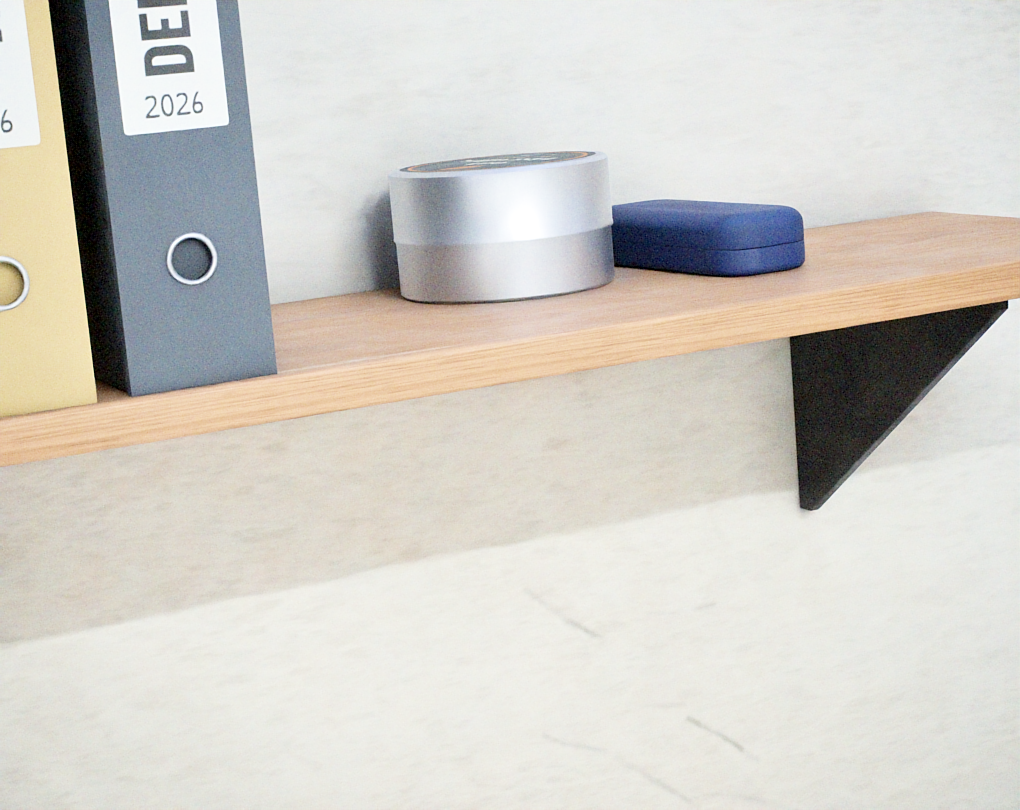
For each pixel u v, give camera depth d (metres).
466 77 1.283
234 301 0.967
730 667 1.423
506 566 1.339
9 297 0.927
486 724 1.348
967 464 1.488
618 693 1.388
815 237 1.344
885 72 1.415
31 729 1.218
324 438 1.273
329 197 1.255
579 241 1.171
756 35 1.368
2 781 1.215
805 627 1.446
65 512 1.210
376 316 1.150
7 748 1.213
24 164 0.916
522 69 1.298
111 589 1.228
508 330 1.055
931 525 1.481
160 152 0.942
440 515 1.314
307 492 1.273
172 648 1.249
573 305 1.126
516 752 1.360
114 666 1.235
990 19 1.446
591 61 1.318
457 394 1.308
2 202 0.915
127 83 0.931
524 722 1.360
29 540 1.203
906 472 1.466
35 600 1.209
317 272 1.258
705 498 1.397
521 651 1.352
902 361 1.293
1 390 0.926
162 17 0.934
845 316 1.106
